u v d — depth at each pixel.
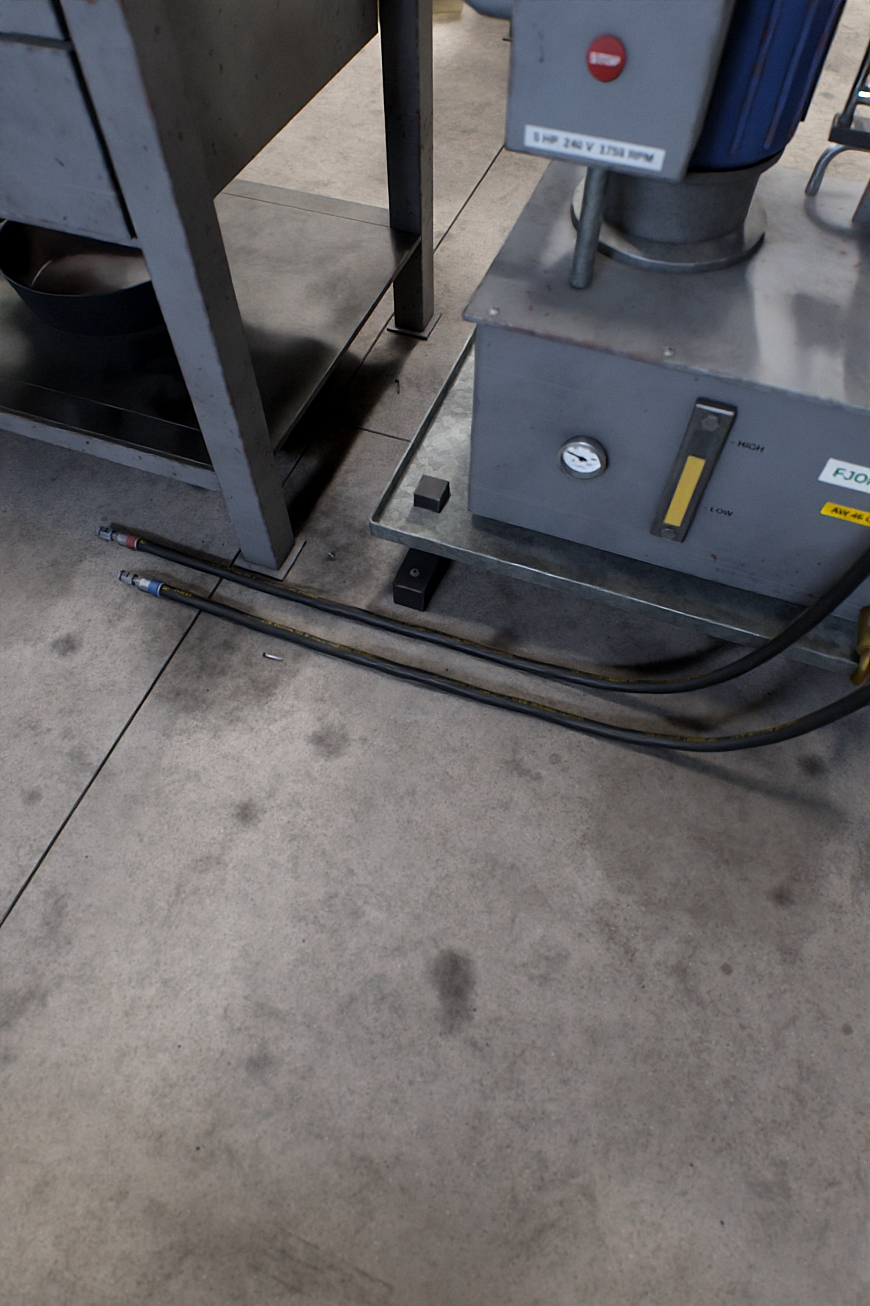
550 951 0.911
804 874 0.958
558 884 0.952
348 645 1.133
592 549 1.055
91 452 1.119
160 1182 0.791
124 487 1.296
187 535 1.241
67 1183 0.790
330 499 1.281
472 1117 0.822
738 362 0.750
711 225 0.809
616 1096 0.832
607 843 0.979
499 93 2.038
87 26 0.610
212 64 0.794
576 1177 0.794
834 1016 0.873
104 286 1.247
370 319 1.531
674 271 0.822
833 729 1.062
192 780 1.023
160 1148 0.806
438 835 0.984
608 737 1.041
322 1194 0.786
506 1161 0.801
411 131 1.198
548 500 0.977
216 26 0.782
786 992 0.887
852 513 0.828
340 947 0.913
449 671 1.110
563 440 0.890
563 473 0.931
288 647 1.131
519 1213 0.778
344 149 1.882
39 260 1.267
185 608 1.167
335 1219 0.775
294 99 0.954
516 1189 0.788
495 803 1.007
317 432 1.370
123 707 1.079
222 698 1.087
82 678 1.104
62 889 0.948
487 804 1.006
